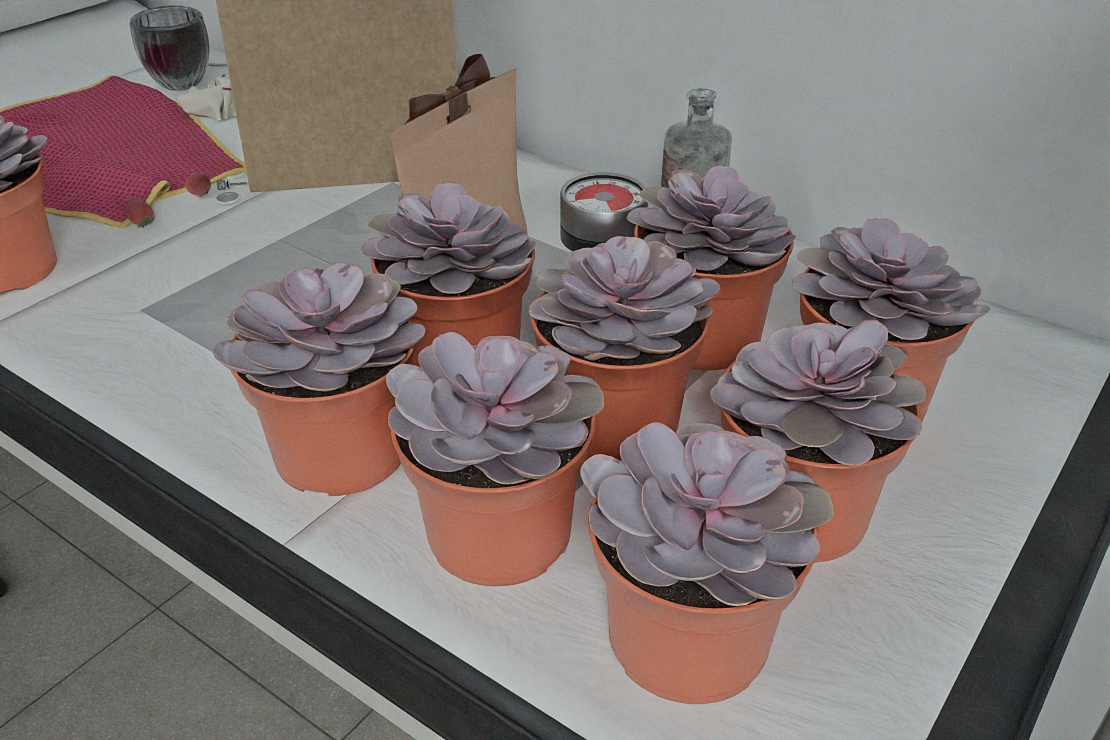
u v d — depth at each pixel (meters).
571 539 0.655
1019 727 0.557
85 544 1.679
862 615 0.607
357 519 0.669
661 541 0.528
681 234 0.753
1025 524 0.666
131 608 1.574
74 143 1.114
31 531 1.702
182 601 1.585
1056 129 0.798
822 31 0.871
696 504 0.504
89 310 0.862
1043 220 0.839
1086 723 1.073
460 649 0.587
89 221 0.982
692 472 0.531
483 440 0.586
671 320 0.676
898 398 0.598
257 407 0.639
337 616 0.624
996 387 0.781
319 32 0.963
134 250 0.940
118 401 0.766
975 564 0.639
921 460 0.715
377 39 0.974
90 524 1.715
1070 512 0.676
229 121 1.167
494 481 0.576
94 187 1.018
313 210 1.000
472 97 0.888
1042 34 0.770
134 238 0.957
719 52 0.939
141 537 0.823
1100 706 1.051
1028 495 0.688
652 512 0.512
